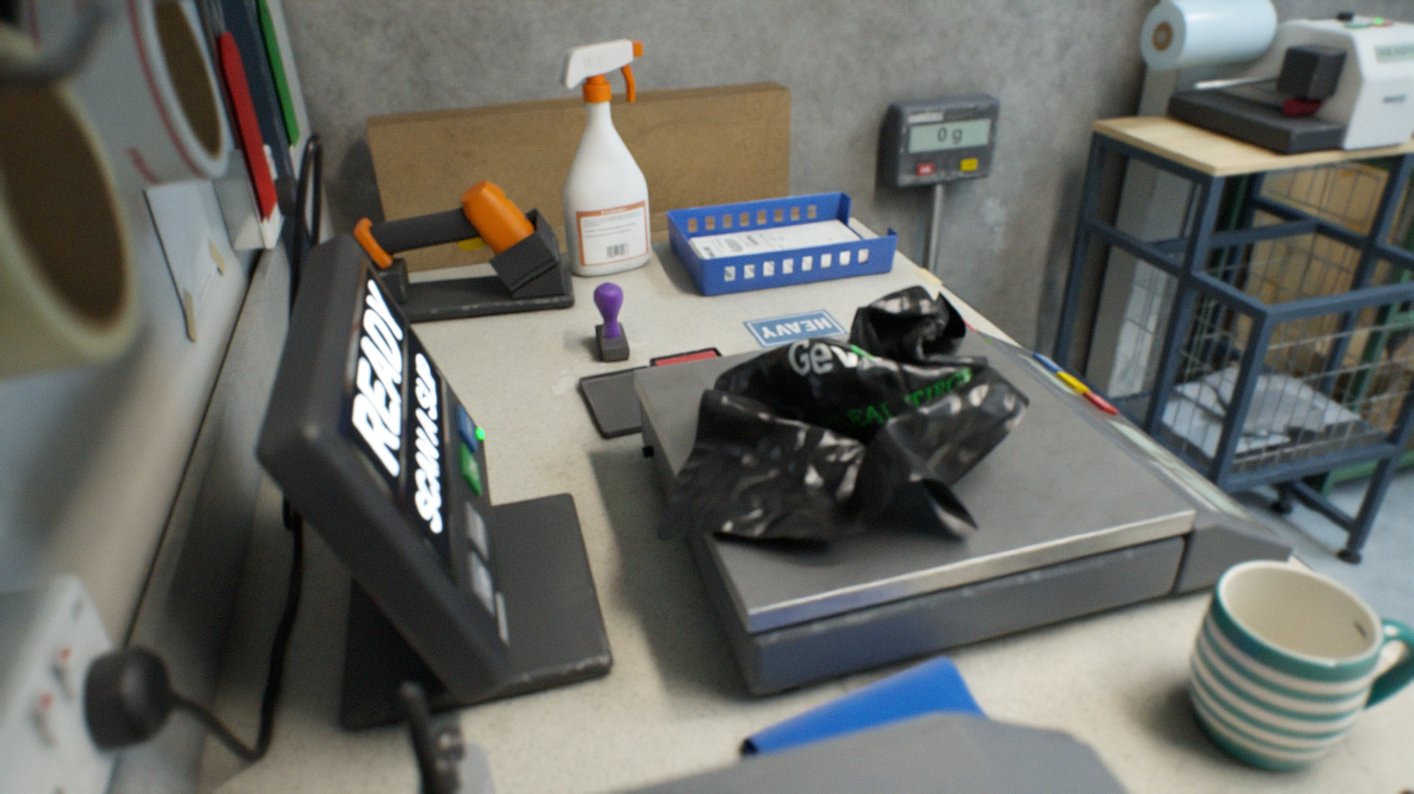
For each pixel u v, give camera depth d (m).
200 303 0.776
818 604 0.534
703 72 1.773
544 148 1.610
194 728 0.541
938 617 0.569
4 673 0.346
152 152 0.416
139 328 0.630
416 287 1.104
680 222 1.230
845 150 1.933
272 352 0.914
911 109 1.837
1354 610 0.514
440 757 0.388
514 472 0.794
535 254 1.041
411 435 0.543
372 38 1.586
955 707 0.555
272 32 0.803
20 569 0.426
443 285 1.108
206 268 0.812
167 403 0.661
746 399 0.649
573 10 1.656
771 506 0.589
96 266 0.309
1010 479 0.626
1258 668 0.490
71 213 0.310
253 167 0.628
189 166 0.430
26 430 0.453
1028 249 2.185
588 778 0.528
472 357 0.980
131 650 0.393
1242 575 0.538
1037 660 0.598
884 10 1.816
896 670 0.593
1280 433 1.914
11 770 0.319
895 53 1.864
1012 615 0.589
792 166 1.916
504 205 1.031
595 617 0.615
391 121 1.541
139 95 0.399
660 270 1.175
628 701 0.576
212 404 0.725
